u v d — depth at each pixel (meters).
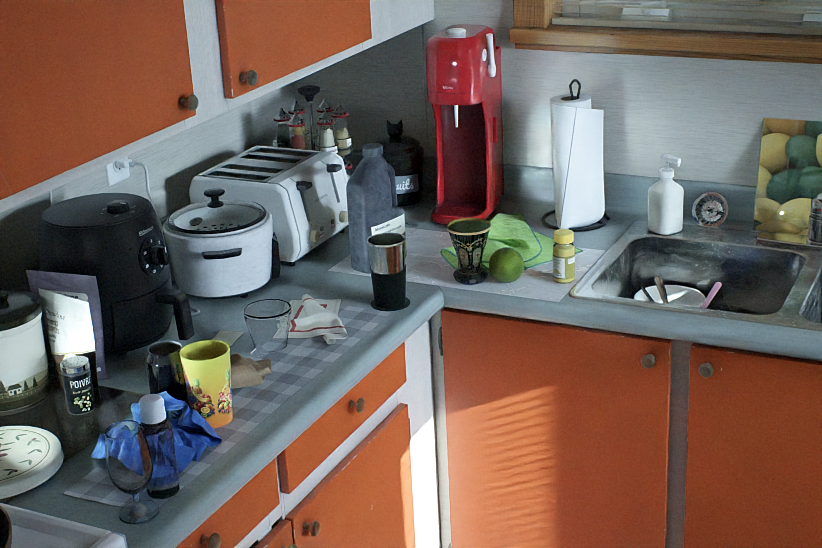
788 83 2.739
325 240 2.862
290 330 2.443
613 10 2.963
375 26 2.780
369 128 3.231
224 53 2.259
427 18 3.009
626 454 2.583
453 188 3.030
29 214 2.462
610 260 2.698
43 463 1.959
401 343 2.445
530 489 2.716
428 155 3.184
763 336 2.328
